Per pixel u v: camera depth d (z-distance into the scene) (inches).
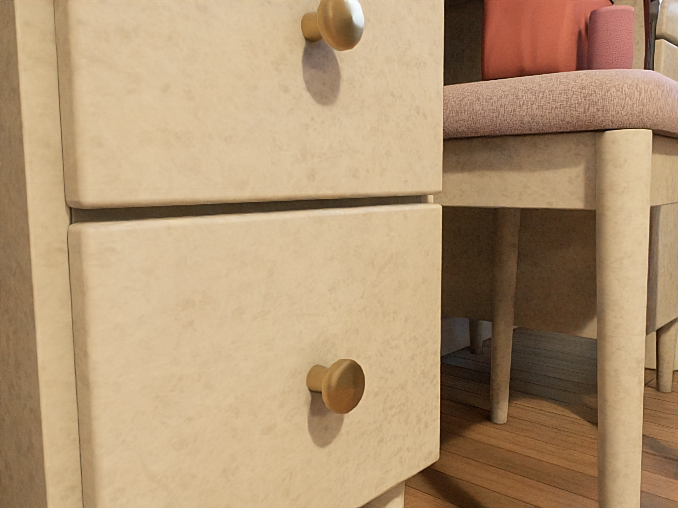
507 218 34.79
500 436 35.25
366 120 15.02
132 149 10.60
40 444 10.65
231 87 12.02
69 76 9.92
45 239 10.33
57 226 10.46
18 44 9.83
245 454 12.94
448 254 40.68
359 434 15.68
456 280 40.45
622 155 17.77
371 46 14.97
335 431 14.99
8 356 11.28
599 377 18.80
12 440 11.53
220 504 12.55
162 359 11.32
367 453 15.97
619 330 18.16
